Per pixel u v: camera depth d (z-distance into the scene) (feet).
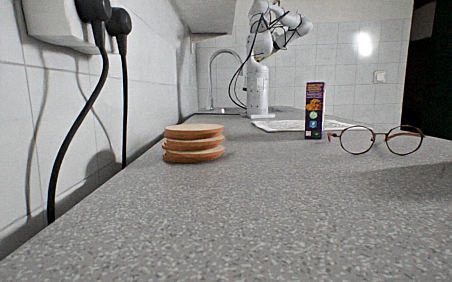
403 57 7.759
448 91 10.485
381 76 7.781
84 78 1.517
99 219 0.935
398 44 7.710
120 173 1.456
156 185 1.255
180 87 4.802
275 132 2.790
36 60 1.150
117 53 1.562
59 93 1.291
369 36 7.679
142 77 2.569
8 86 1.005
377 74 7.778
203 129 1.619
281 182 1.267
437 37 10.975
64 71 1.336
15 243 1.030
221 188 1.200
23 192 1.064
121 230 0.856
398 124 8.024
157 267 0.674
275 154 1.825
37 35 1.106
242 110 7.007
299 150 1.935
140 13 2.576
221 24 5.603
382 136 2.442
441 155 1.740
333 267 0.666
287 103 7.940
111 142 1.843
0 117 0.968
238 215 0.938
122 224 0.894
